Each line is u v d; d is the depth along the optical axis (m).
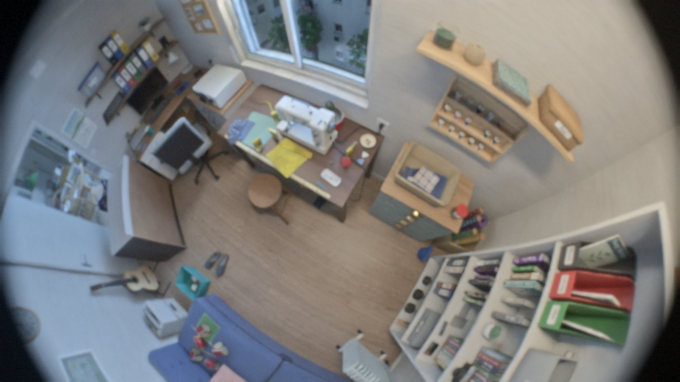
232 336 1.296
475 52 0.497
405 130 1.305
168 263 1.869
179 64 1.830
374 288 1.826
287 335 1.674
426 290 1.728
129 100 1.311
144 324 1.145
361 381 1.034
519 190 1.038
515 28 0.377
